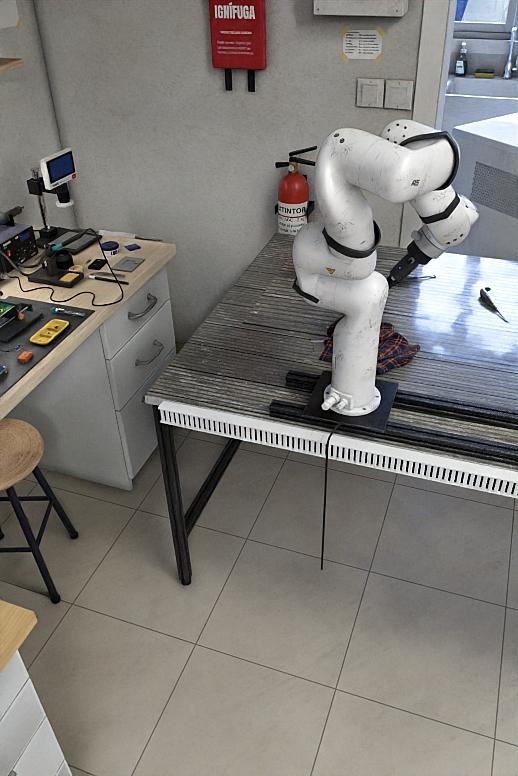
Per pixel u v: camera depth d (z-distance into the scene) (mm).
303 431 1463
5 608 1073
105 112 2457
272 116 2251
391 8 1862
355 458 1430
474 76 3530
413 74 2027
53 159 2025
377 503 2256
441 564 2042
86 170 2628
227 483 2353
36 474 1942
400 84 2047
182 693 1731
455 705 1683
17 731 1143
